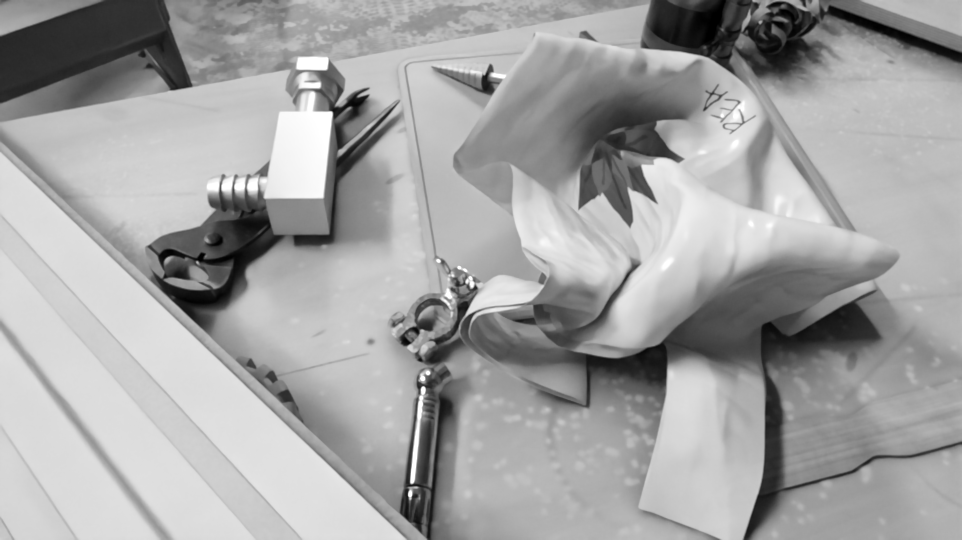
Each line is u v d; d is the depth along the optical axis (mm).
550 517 299
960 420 326
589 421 326
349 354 346
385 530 217
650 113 404
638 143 370
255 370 305
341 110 448
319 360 344
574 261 300
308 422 324
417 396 317
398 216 403
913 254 391
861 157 439
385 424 324
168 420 254
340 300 366
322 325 357
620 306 299
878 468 314
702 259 285
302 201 358
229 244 374
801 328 351
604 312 307
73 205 404
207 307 362
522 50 499
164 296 298
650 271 294
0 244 332
